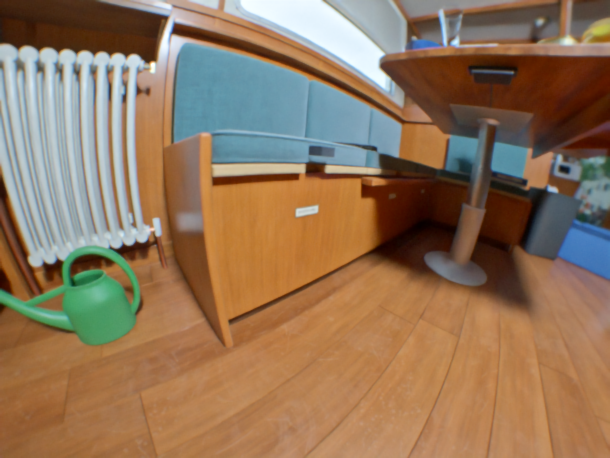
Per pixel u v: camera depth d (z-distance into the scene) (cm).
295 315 54.7
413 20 147.7
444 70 39.1
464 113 65.1
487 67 29.7
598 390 18.9
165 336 40.2
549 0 61.4
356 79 122.0
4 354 17.9
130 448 16.2
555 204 85.4
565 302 51.7
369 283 72.0
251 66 64.6
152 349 35.6
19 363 18.3
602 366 23.2
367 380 36.0
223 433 23.2
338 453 21.9
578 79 18.7
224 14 55.3
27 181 26.3
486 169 65.5
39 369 19.6
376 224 79.9
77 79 31.0
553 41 19.1
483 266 86.7
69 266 27.4
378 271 80.4
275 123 80.6
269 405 29.8
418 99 66.9
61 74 27.4
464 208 76.6
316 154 40.9
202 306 49.7
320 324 52.0
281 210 43.7
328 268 63.9
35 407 14.2
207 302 42.2
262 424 26.1
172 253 75.6
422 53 35.9
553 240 91.2
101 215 46.9
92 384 22.6
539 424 18.4
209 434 22.5
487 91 41.3
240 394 31.1
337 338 47.5
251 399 30.5
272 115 78.2
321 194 51.3
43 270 38.6
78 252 28.5
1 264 25.5
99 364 27.0
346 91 115.9
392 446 22.3
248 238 39.8
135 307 40.6
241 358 39.3
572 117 31.2
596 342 30.2
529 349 35.8
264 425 26.0
